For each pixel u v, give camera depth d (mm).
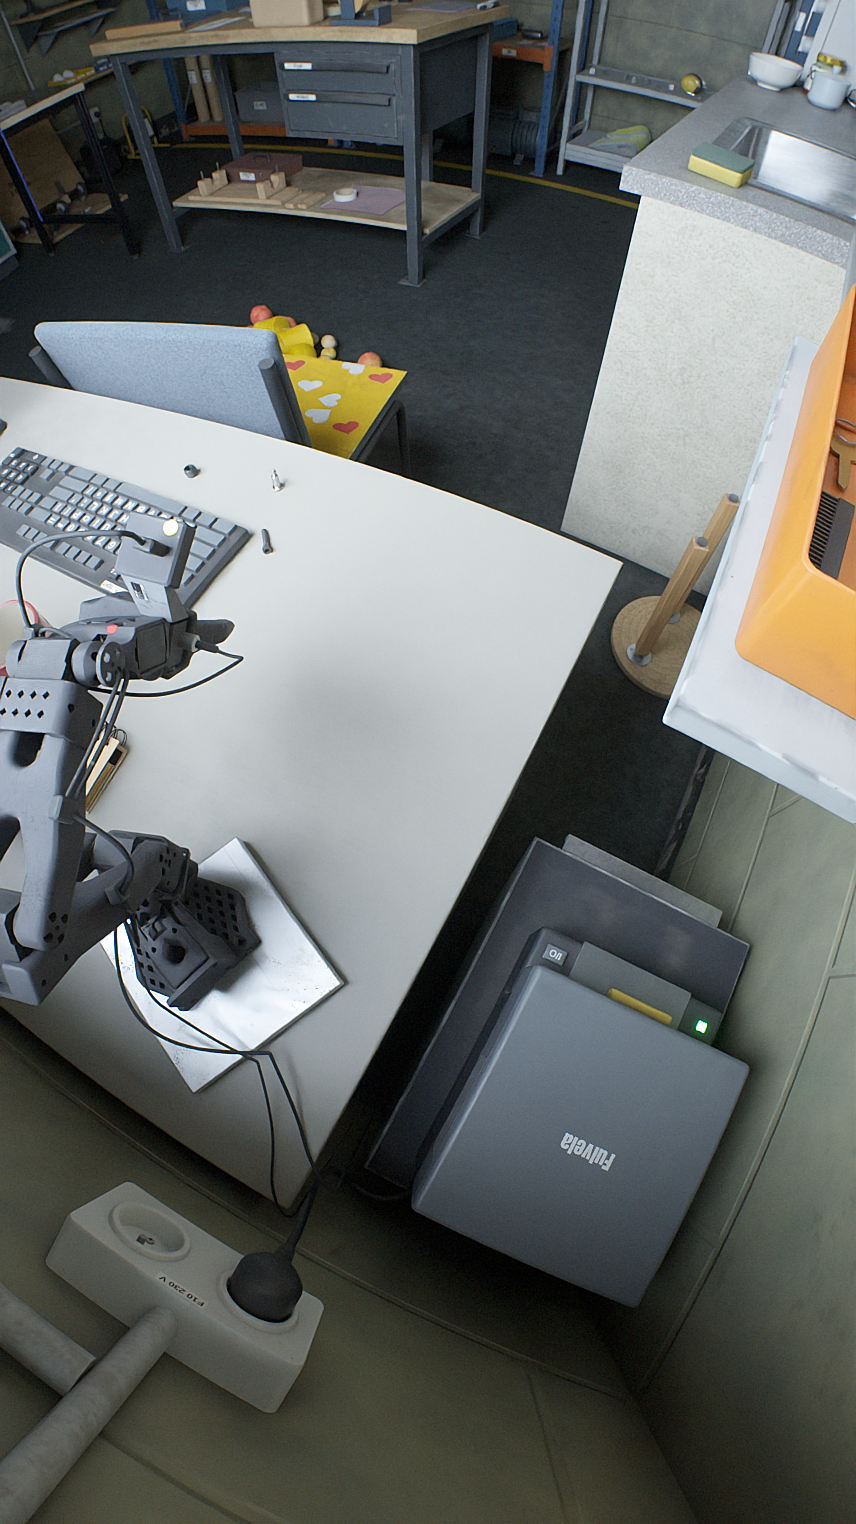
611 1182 399
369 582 594
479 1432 268
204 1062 442
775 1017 510
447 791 525
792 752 254
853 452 312
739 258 728
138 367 718
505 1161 407
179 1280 252
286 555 608
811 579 206
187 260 2110
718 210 677
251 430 813
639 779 1311
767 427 335
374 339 1829
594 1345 437
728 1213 411
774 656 253
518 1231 390
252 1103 448
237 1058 443
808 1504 187
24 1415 154
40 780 261
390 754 536
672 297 845
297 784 529
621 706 1366
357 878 503
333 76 1291
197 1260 278
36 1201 286
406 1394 281
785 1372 259
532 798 1301
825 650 232
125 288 2054
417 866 506
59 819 252
